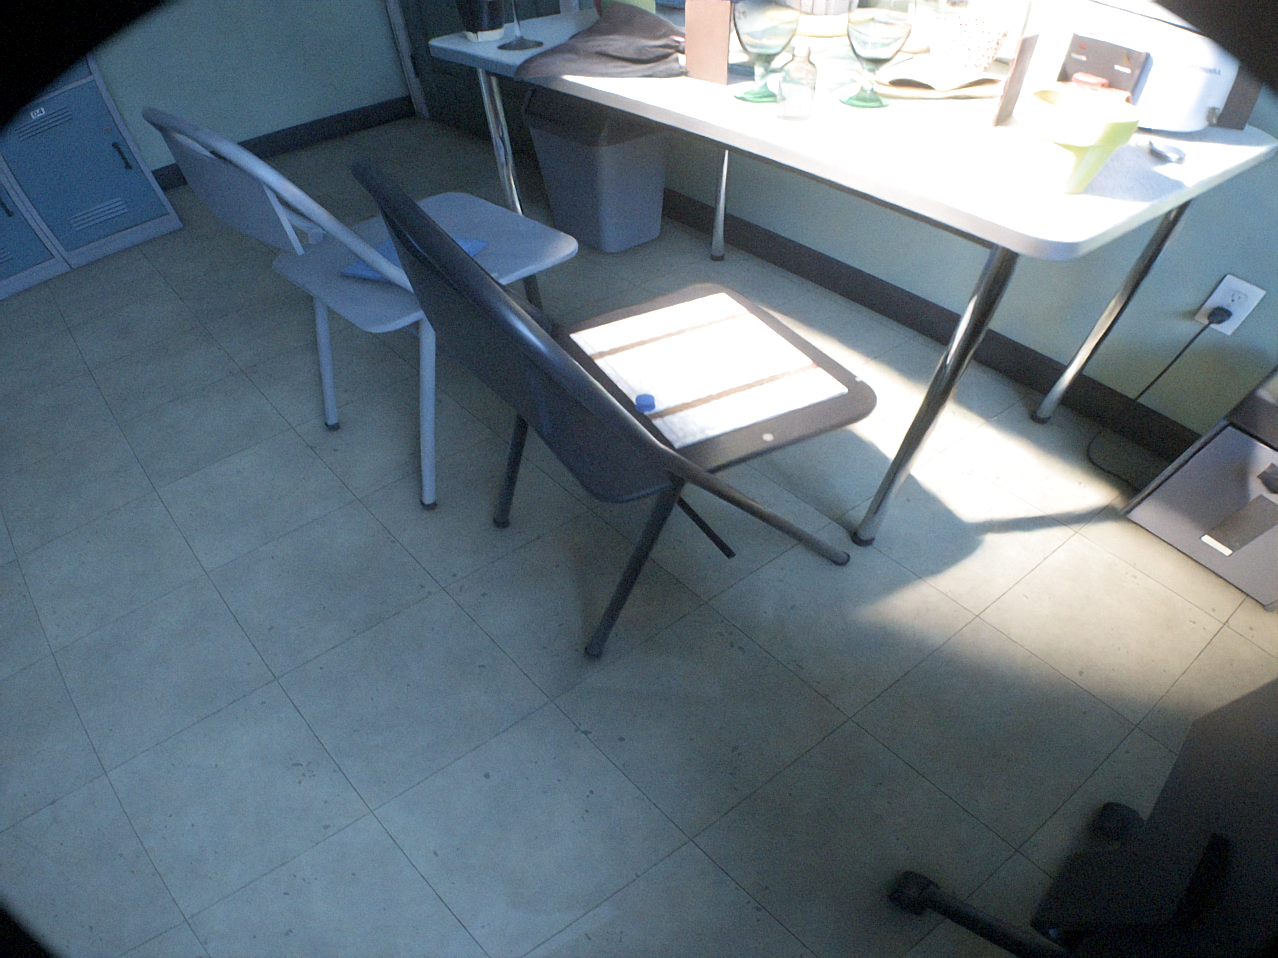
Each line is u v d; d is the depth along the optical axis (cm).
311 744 98.3
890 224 145.7
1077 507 125.3
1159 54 62.2
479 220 111.8
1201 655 104.9
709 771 95.5
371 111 250.9
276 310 171.0
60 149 163.0
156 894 83.3
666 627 110.4
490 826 90.8
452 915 83.2
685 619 111.3
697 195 183.7
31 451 139.8
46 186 168.5
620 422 56.3
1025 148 58.8
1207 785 42.2
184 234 202.5
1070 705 100.4
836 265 164.8
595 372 85.4
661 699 102.6
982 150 67.3
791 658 106.6
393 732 99.6
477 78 217.4
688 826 90.7
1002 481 129.6
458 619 111.9
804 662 106.1
